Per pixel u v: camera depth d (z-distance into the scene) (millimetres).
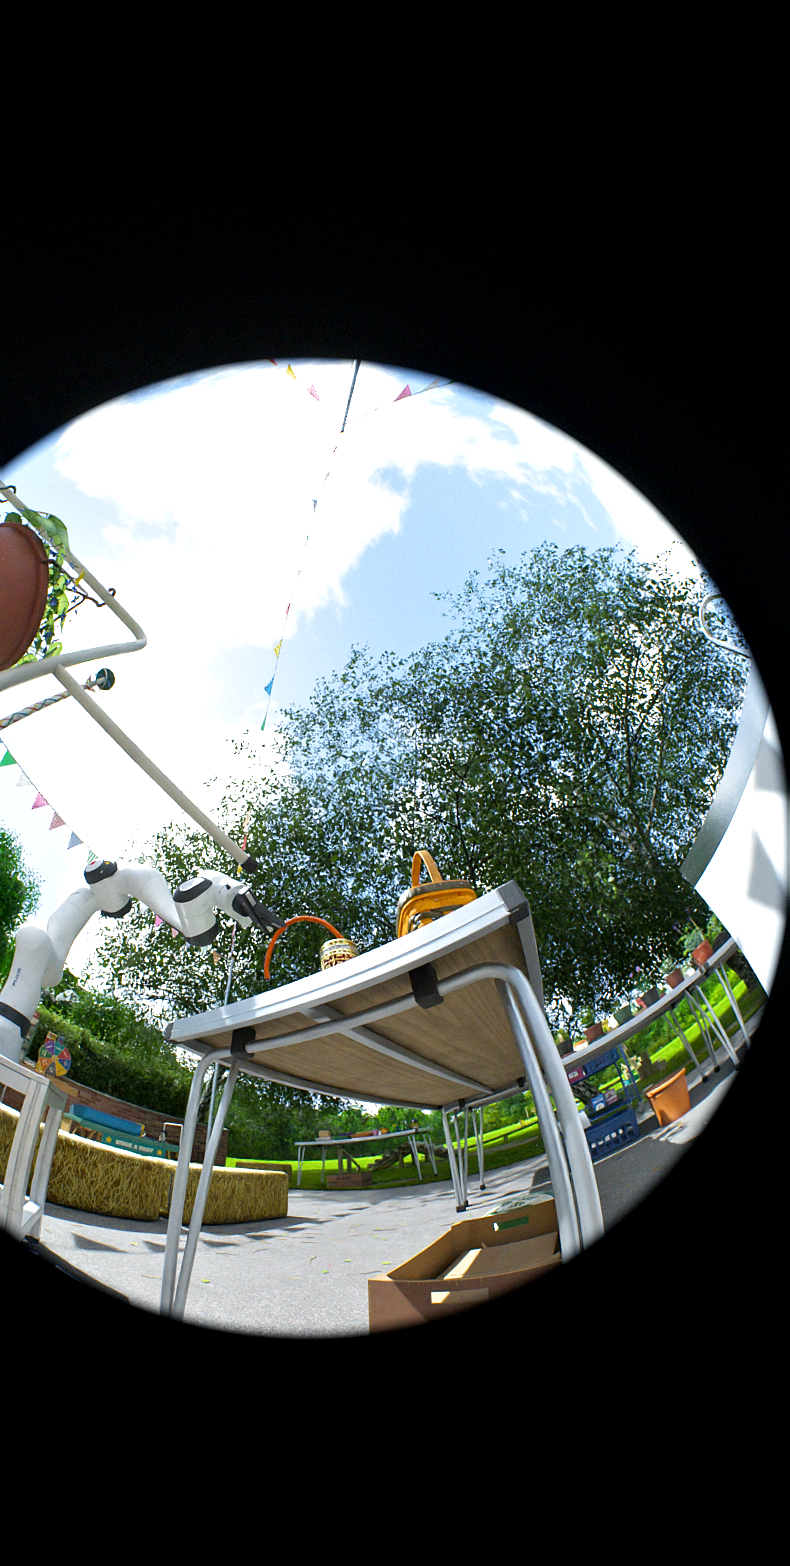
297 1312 213
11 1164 233
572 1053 1230
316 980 441
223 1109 490
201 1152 4536
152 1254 410
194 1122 442
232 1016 490
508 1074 1096
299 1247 675
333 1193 2270
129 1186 796
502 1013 576
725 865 401
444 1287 160
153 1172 928
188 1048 575
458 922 361
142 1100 5091
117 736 387
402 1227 836
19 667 253
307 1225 1028
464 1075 940
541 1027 259
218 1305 212
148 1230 614
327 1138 3246
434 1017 547
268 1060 683
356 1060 691
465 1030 614
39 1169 379
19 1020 537
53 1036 3552
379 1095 1022
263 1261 515
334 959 517
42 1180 359
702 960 891
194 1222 282
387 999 486
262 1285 340
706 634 338
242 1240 721
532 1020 272
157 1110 5200
